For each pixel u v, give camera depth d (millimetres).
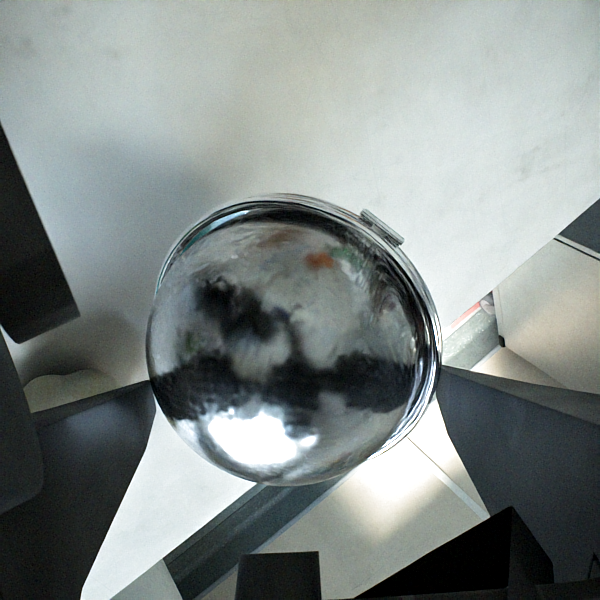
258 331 126
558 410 96
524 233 308
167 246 198
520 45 242
